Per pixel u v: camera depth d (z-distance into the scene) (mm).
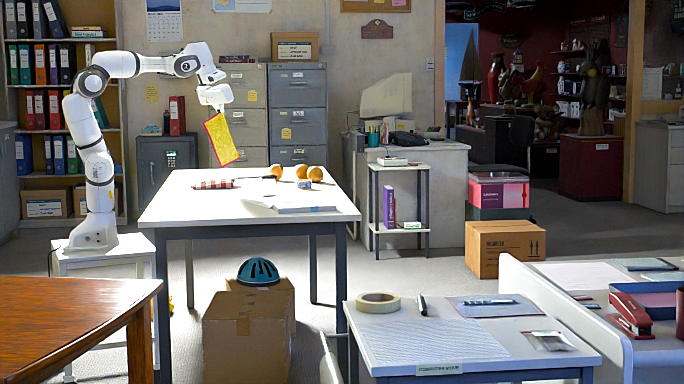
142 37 7412
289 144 7038
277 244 6394
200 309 4681
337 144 7722
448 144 6227
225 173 4389
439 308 2033
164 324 3218
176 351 3987
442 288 5058
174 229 3182
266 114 6984
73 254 3439
